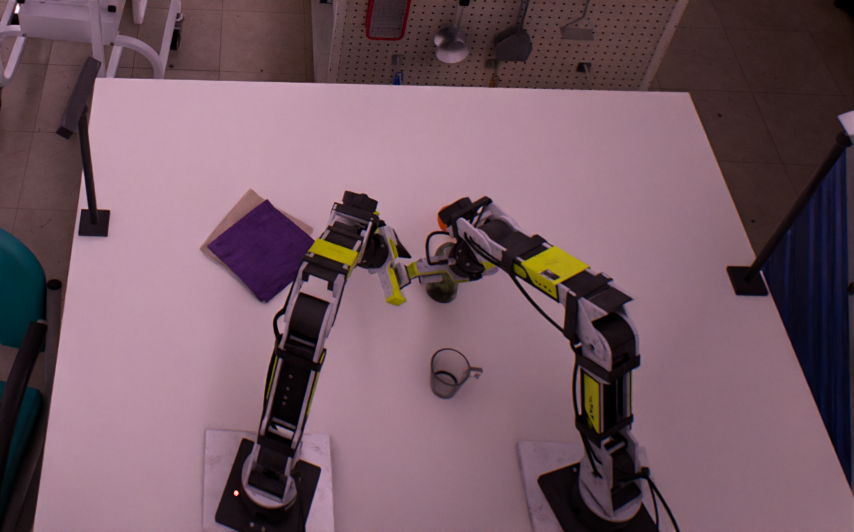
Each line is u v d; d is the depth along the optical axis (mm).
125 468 1782
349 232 1757
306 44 3736
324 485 1741
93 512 1730
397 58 2864
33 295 2223
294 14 3846
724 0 3880
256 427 1831
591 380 1541
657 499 1720
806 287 2462
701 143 2275
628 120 2323
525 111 2344
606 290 1512
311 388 1581
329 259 1614
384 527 1709
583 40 2660
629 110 2344
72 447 1808
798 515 1717
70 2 3182
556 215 2144
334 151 2268
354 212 1796
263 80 3613
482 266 1755
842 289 2241
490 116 2335
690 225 2123
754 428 1822
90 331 1966
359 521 1716
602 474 1597
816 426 1823
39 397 2324
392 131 2306
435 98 2374
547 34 2775
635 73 2858
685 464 1778
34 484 2252
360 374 1900
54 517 1725
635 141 2280
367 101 2370
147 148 2278
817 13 3826
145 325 1974
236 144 2284
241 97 2381
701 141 2279
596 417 1561
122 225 2135
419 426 1830
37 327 2153
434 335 1954
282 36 3765
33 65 3673
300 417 1603
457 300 2006
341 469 1777
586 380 1553
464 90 2391
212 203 2172
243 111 2351
